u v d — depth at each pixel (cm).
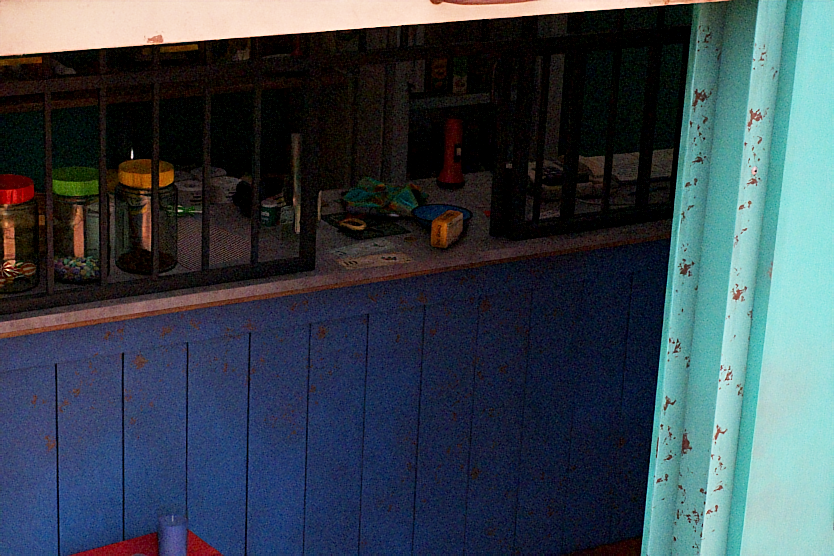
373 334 408.9
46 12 176.8
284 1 188.8
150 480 391.9
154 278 378.7
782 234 230.9
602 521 459.9
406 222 429.6
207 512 401.5
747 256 233.2
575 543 457.6
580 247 426.0
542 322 431.3
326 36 576.8
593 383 444.8
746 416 240.3
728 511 245.3
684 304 244.3
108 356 378.2
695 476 250.1
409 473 425.5
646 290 444.2
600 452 452.6
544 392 438.0
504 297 423.7
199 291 381.2
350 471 417.0
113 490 388.3
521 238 421.0
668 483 252.7
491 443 434.8
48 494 380.9
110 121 578.6
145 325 378.8
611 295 439.3
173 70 366.2
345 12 192.7
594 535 460.0
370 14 194.2
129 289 375.9
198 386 390.9
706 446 247.3
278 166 613.0
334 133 580.7
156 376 385.0
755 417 238.8
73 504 384.6
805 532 249.6
